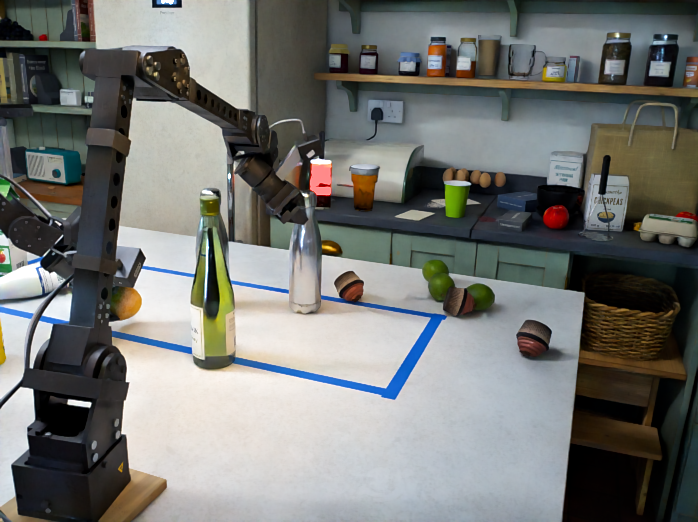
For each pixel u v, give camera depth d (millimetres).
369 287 1558
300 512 770
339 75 2371
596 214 1979
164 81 798
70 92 2898
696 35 2099
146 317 1334
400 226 2036
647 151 2029
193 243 1880
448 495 809
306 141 1276
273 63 2166
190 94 927
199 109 990
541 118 2388
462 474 852
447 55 2347
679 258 1773
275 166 2285
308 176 2377
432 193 2485
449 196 2079
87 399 725
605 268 2430
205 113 1019
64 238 1120
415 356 1195
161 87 795
